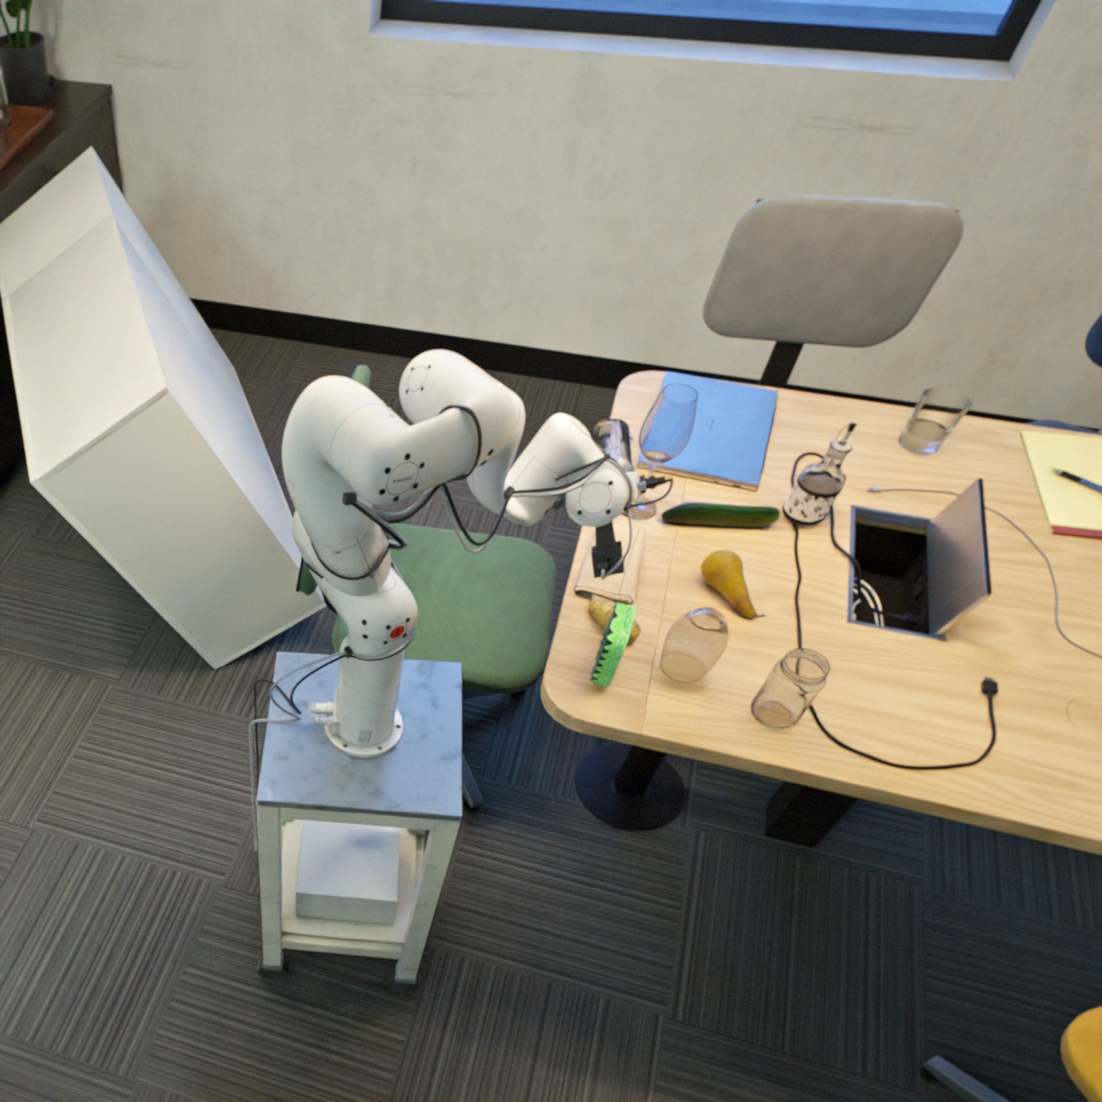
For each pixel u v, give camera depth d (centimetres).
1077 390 270.1
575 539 276.3
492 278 300.7
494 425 99.5
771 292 204.2
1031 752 138.6
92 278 217.3
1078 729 140.4
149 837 226.9
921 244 189.5
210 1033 199.0
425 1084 190.8
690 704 146.7
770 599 158.1
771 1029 193.3
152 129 300.0
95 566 280.6
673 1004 197.3
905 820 218.7
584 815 223.9
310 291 324.6
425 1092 189.9
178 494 206.2
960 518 157.7
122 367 195.6
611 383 314.0
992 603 155.0
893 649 150.7
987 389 277.7
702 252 274.8
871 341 209.2
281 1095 191.1
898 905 207.0
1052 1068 186.1
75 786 236.4
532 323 307.6
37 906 218.0
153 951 210.2
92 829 229.0
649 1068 190.2
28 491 301.7
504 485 117.1
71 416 198.4
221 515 213.3
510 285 300.5
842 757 139.8
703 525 168.8
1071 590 155.7
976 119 231.8
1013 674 146.7
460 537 110.2
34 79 282.4
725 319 212.5
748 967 200.9
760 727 143.6
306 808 145.8
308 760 149.3
